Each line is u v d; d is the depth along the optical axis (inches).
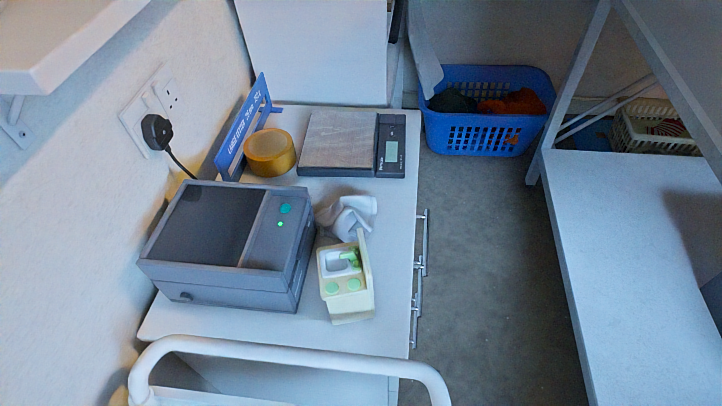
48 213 18.43
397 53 66.05
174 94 26.78
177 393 20.33
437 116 63.28
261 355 19.66
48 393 19.08
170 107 26.43
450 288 54.96
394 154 31.74
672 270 45.25
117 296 23.24
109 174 21.99
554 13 64.85
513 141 67.49
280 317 24.10
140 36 23.69
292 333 23.42
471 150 70.58
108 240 22.25
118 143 22.51
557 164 56.96
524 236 60.01
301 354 19.51
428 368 18.83
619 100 67.56
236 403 19.90
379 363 19.06
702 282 44.13
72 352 20.31
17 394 17.52
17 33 10.37
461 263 57.46
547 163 57.18
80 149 19.97
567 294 45.51
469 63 73.44
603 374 38.38
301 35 34.81
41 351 18.55
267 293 22.05
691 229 48.74
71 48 10.14
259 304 23.37
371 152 31.46
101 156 21.34
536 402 45.22
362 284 21.19
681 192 52.60
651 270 45.37
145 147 24.29
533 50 70.04
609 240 48.24
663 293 43.50
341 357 19.34
